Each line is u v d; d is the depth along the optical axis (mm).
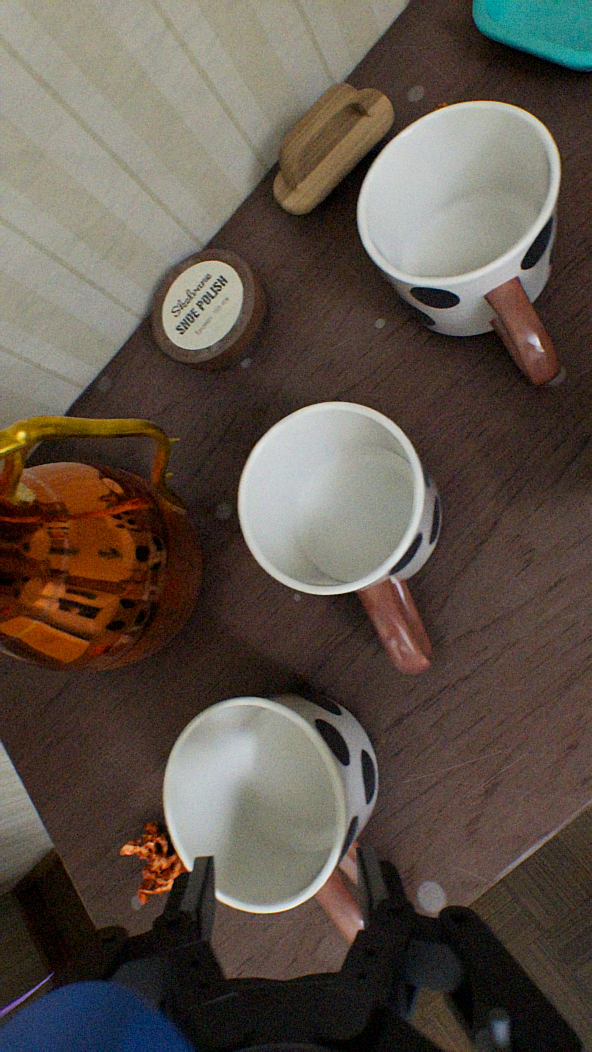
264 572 376
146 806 384
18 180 330
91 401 454
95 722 408
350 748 298
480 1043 153
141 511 327
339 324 382
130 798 389
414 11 396
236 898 280
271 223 414
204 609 389
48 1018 69
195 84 353
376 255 301
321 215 400
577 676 300
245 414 399
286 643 363
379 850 324
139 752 392
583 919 958
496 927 1003
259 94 382
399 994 170
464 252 349
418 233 359
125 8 305
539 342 288
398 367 362
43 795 416
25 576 273
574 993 948
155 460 320
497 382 338
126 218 385
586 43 343
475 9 354
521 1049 146
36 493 292
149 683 397
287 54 375
